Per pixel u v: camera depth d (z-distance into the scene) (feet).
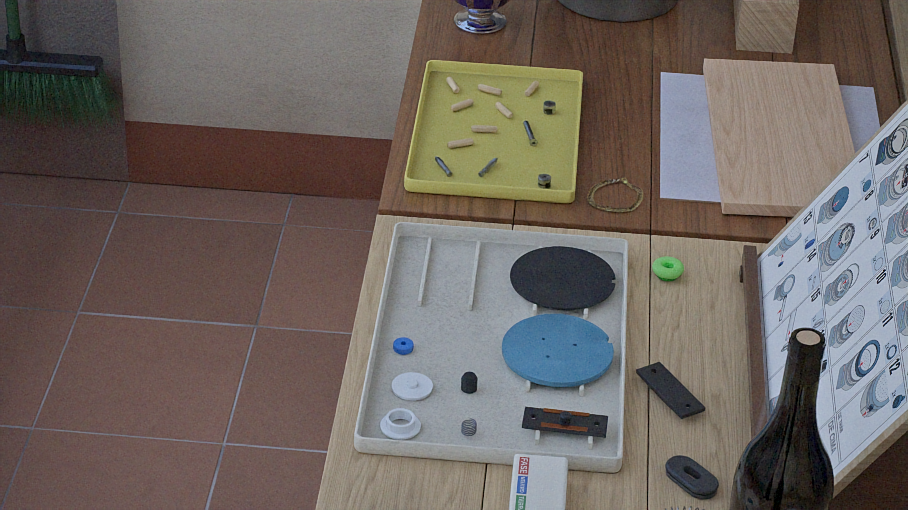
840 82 8.178
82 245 11.620
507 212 7.335
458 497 6.079
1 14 11.593
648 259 7.122
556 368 6.513
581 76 8.033
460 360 6.605
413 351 6.636
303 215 11.939
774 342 6.570
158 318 11.084
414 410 6.390
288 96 11.743
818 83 8.048
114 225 11.794
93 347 10.852
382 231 7.211
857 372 5.974
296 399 10.551
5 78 11.677
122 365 10.734
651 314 6.860
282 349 10.891
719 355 6.686
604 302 6.890
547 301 6.824
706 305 6.911
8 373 10.648
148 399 10.511
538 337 6.643
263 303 11.227
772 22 8.284
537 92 8.017
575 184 7.396
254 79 11.697
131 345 10.877
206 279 11.389
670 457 6.259
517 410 6.406
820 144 7.673
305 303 11.234
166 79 11.748
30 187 12.090
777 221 7.343
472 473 6.170
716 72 8.093
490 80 8.082
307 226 11.852
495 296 6.898
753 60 8.302
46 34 11.644
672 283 7.009
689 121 7.874
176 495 9.919
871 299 6.138
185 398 10.528
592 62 8.245
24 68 11.505
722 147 7.633
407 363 6.584
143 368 10.719
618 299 6.907
